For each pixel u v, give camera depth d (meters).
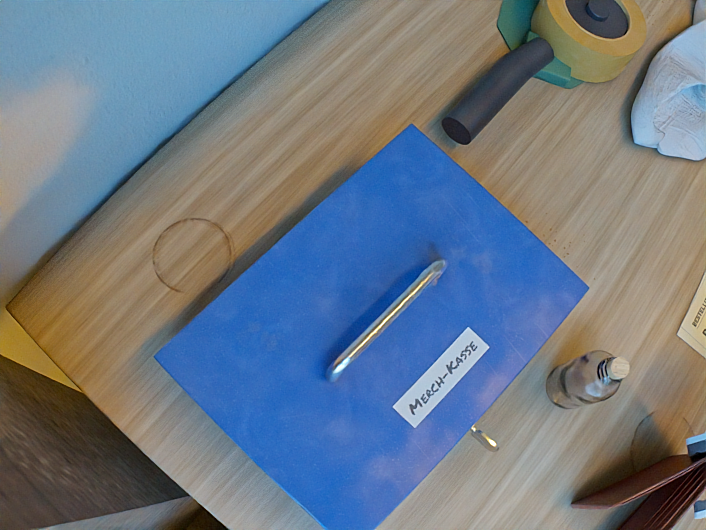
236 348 0.432
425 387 0.436
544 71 0.617
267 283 0.448
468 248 0.471
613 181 0.605
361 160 0.582
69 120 0.438
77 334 0.509
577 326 0.555
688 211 0.605
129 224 0.543
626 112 0.633
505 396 0.530
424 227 0.472
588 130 0.620
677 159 0.623
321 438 0.419
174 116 0.567
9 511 0.266
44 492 0.338
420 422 0.429
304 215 0.561
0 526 0.241
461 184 0.486
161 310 0.523
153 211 0.548
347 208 0.471
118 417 0.492
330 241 0.462
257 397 0.423
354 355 0.407
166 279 0.532
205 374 0.424
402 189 0.480
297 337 0.438
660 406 0.540
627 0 0.616
